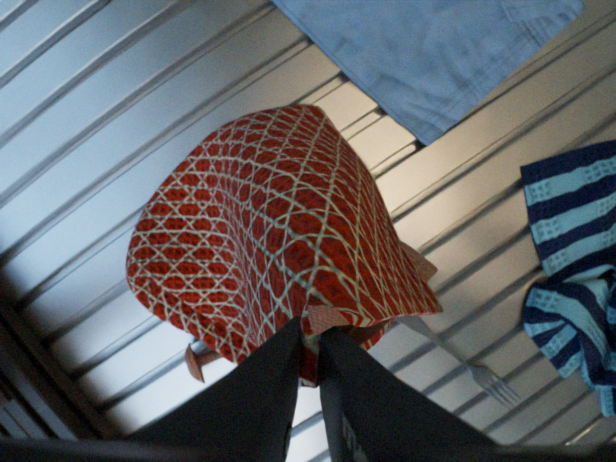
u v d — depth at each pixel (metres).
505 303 0.337
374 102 0.302
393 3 0.289
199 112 0.306
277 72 0.294
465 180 0.317
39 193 0.295
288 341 0.082
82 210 0.299
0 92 0.280
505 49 0.300
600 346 0.326
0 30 0.281
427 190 0.328
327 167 0.183
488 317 0.338
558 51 0.317
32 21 0.273
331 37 0.290
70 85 0.292
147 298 0.298
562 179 0.320
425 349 0.344
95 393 0.324
